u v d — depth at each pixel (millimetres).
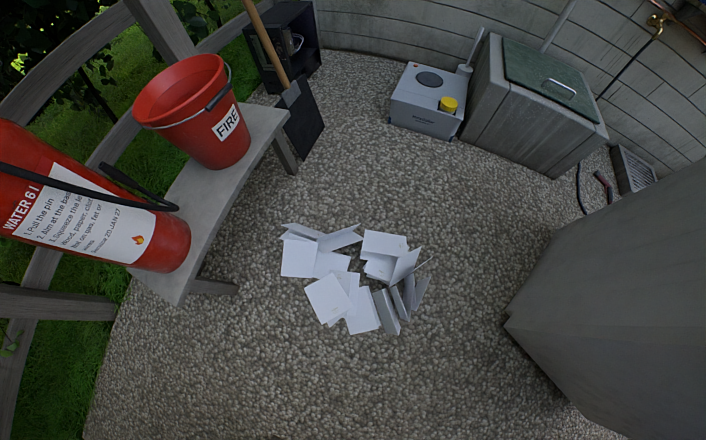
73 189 167
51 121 1139
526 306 625
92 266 703
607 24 548
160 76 359
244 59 1162
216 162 496
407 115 922
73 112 1121
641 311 256
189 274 438
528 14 697
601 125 632
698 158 709
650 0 361
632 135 906
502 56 741
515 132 812
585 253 547
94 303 563
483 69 796
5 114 214
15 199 116
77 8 414
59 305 426
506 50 736
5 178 101
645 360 223
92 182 223
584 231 634
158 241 363
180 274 437
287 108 718
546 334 458
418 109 870
